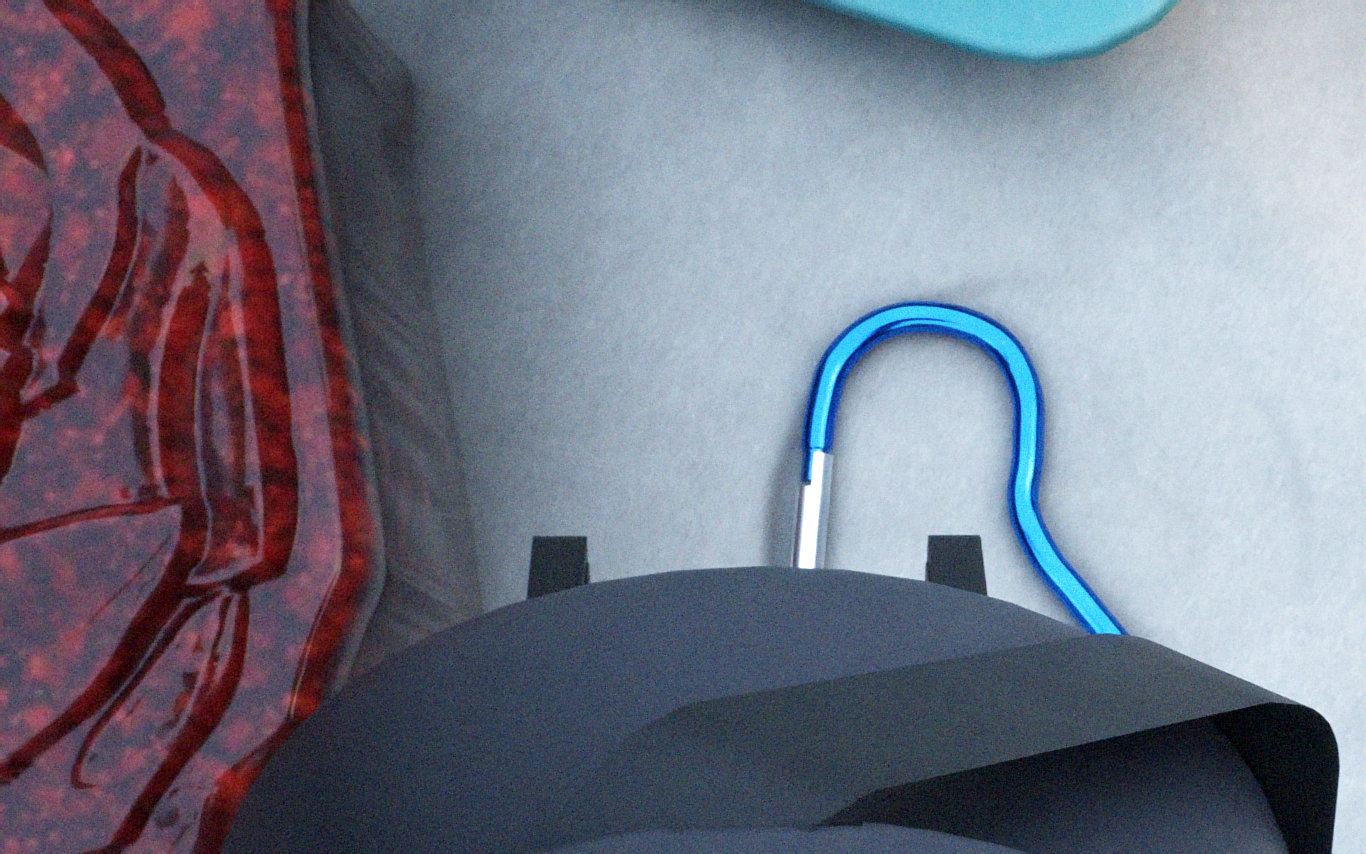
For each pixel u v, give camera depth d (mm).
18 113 337
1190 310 406
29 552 328
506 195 406
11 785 331
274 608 335
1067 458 403
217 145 341
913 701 195
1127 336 406
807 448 399
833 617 215
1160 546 402
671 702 205
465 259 405
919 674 200
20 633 329
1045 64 392
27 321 332
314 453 337
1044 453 403
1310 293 407
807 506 397
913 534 402
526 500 401
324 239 343
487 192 406
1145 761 214
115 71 338
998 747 190
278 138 341
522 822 196
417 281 395
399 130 399
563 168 406
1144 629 401
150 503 331
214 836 332
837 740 184
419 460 374
